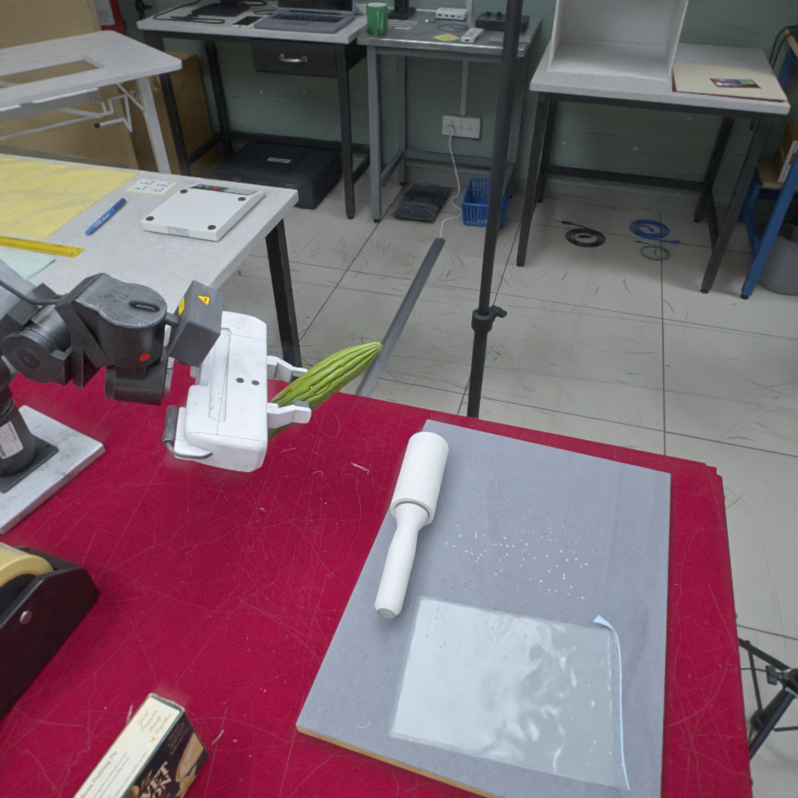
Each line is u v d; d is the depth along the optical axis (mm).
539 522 716
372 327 2316
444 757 538
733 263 2648
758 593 1525
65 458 787
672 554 702
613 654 603
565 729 553
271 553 703
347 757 551
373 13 2347
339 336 2276
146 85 2338
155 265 1157
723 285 2523
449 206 3026
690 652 619
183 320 577
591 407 2004
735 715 575
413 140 3092
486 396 2042
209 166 3365
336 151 3159
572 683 583
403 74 2846
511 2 832
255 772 542
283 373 704
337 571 687
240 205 1282
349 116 2639
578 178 2991
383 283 2532
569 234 2817
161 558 699
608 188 2982
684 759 548
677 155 2807
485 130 2968
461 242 2773
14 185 1410
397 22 2557
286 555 702
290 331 1574
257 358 680
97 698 587
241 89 3164
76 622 635
